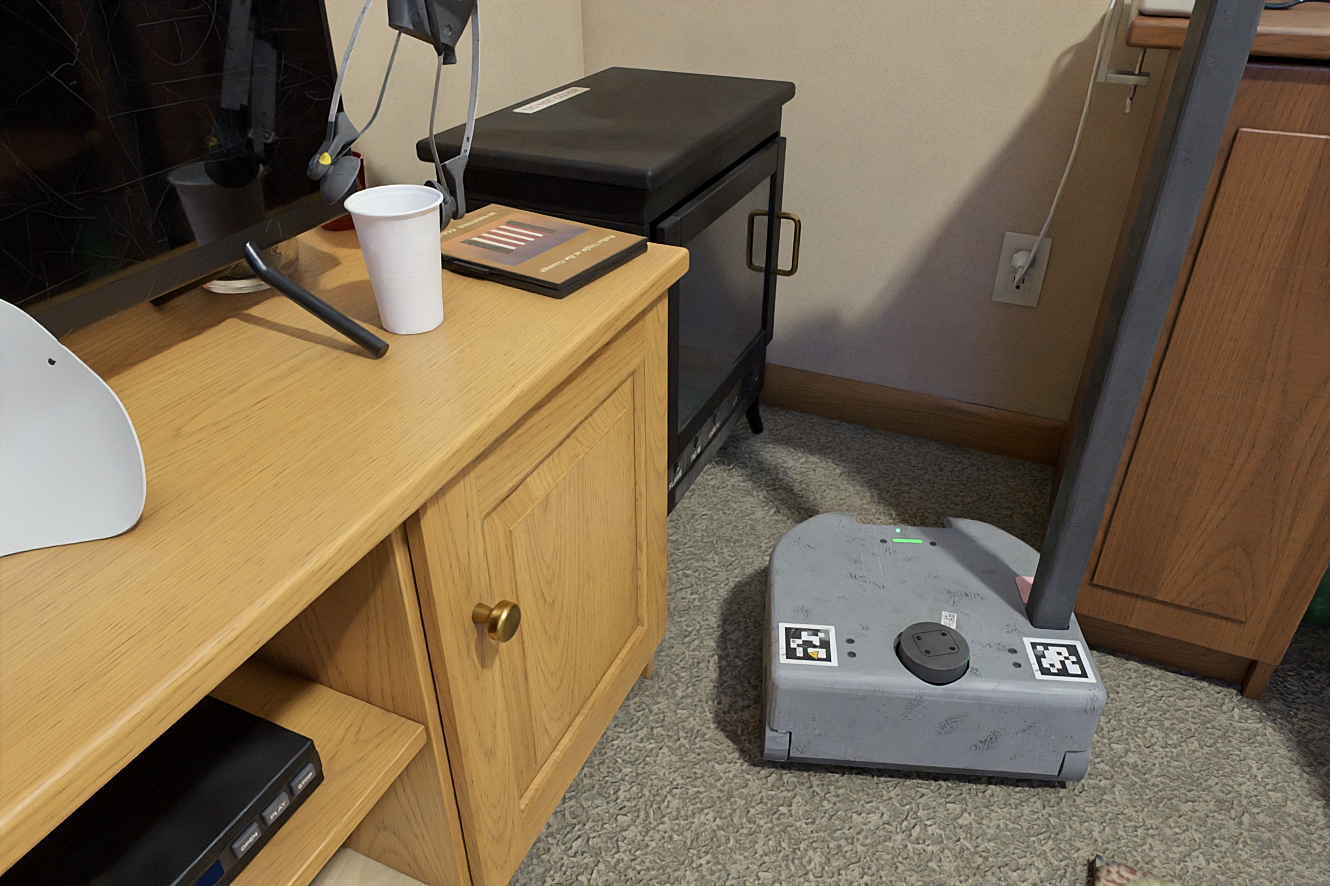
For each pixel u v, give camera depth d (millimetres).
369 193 695
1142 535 1056
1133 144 1289
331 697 717
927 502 1475
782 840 967
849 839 968
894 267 1518
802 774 1036
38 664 419
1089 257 1386
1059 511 943
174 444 576
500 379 648
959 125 1370
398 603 631
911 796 1012
